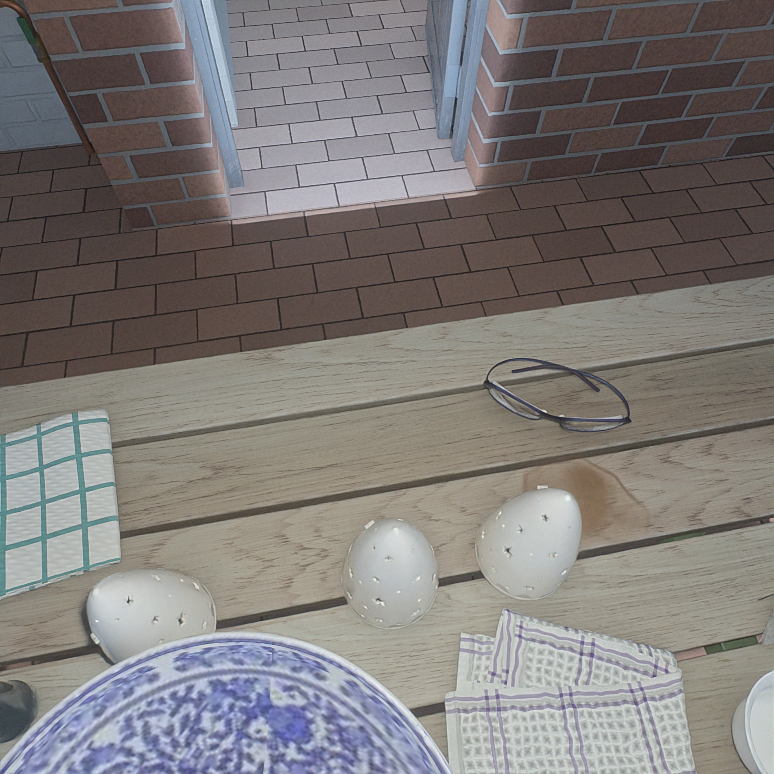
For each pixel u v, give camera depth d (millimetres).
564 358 587
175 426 542
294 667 356
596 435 542
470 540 489
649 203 1785
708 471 524
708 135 1805
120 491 509
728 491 514
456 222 1733
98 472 505
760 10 1480
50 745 331
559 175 1832
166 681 356
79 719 338
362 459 527
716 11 1460
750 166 1881
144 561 477
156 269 1625
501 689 412
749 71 1631
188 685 361
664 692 407
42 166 1847
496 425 546
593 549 490
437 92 1929
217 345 1491
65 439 513
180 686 360
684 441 540
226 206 1695
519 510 409
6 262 1633
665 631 453
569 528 382
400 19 2335
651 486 516
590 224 1735
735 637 452
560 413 554
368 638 448
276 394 562
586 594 467
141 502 504
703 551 486
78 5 1192
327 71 2139
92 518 484
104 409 538
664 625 455
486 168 1754
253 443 534
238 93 2062
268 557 480
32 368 1449
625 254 1672
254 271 1624
